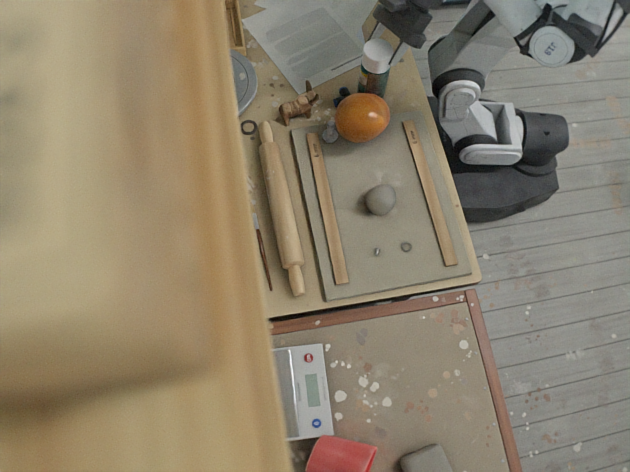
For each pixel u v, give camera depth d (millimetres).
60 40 108
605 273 1850
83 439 181
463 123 1582
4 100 102
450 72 1341
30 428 181
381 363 999
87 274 89
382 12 998
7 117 101
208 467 179
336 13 1309
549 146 1670
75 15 110
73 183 95
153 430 183
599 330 1773
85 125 100
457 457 938
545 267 1855
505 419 964
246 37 1277
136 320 103
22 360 111
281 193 1075
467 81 1340
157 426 183
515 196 1764
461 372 995
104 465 178
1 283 88
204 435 182
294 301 1040
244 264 499
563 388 1701
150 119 149
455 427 957
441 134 1846
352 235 1078
